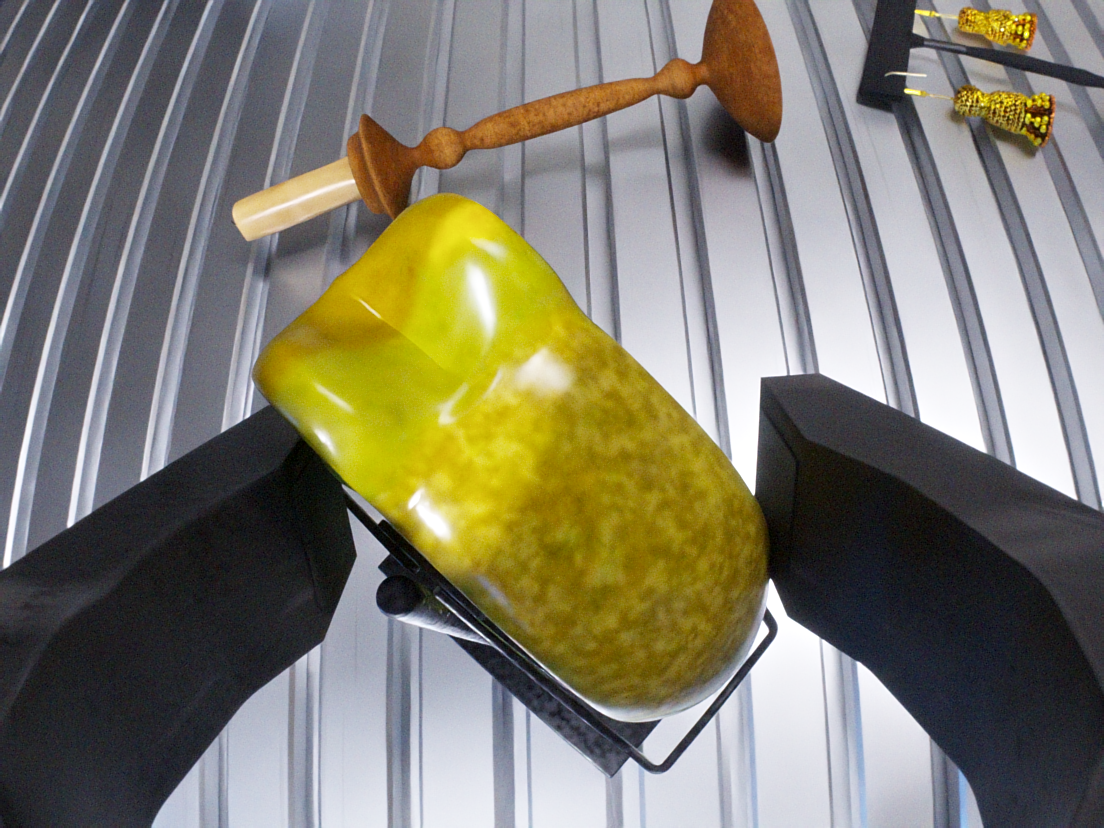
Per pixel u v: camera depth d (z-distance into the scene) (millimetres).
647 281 247
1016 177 253
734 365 234
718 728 196
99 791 54
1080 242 250
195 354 251
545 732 199
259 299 269
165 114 299
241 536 77
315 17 321
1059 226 244
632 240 253
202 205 280
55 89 327
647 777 192
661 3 312
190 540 71
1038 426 218
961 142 260
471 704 203
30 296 270
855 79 274
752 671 200
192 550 72
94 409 250
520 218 274
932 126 263
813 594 85
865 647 80
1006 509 63
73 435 244
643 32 290
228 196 276
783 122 267
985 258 241
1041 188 250
